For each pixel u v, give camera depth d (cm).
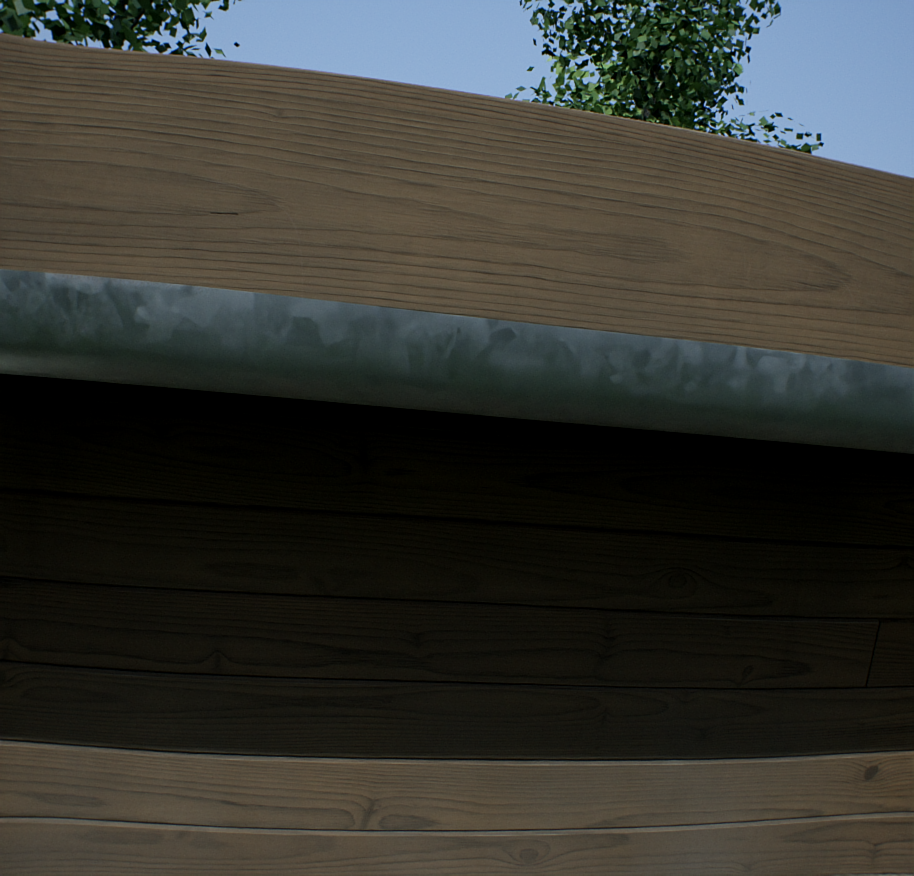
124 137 44.2
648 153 49.3
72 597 89.1
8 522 86.5
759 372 42.7
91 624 89.9
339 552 93.3
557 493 96.5
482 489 94.9
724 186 50.4
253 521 91.0
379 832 100.5
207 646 92.6
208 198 45.5
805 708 107.6
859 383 43.8
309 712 95.9
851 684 108.3
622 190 49.4
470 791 101.2
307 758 97.2
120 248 45.2
